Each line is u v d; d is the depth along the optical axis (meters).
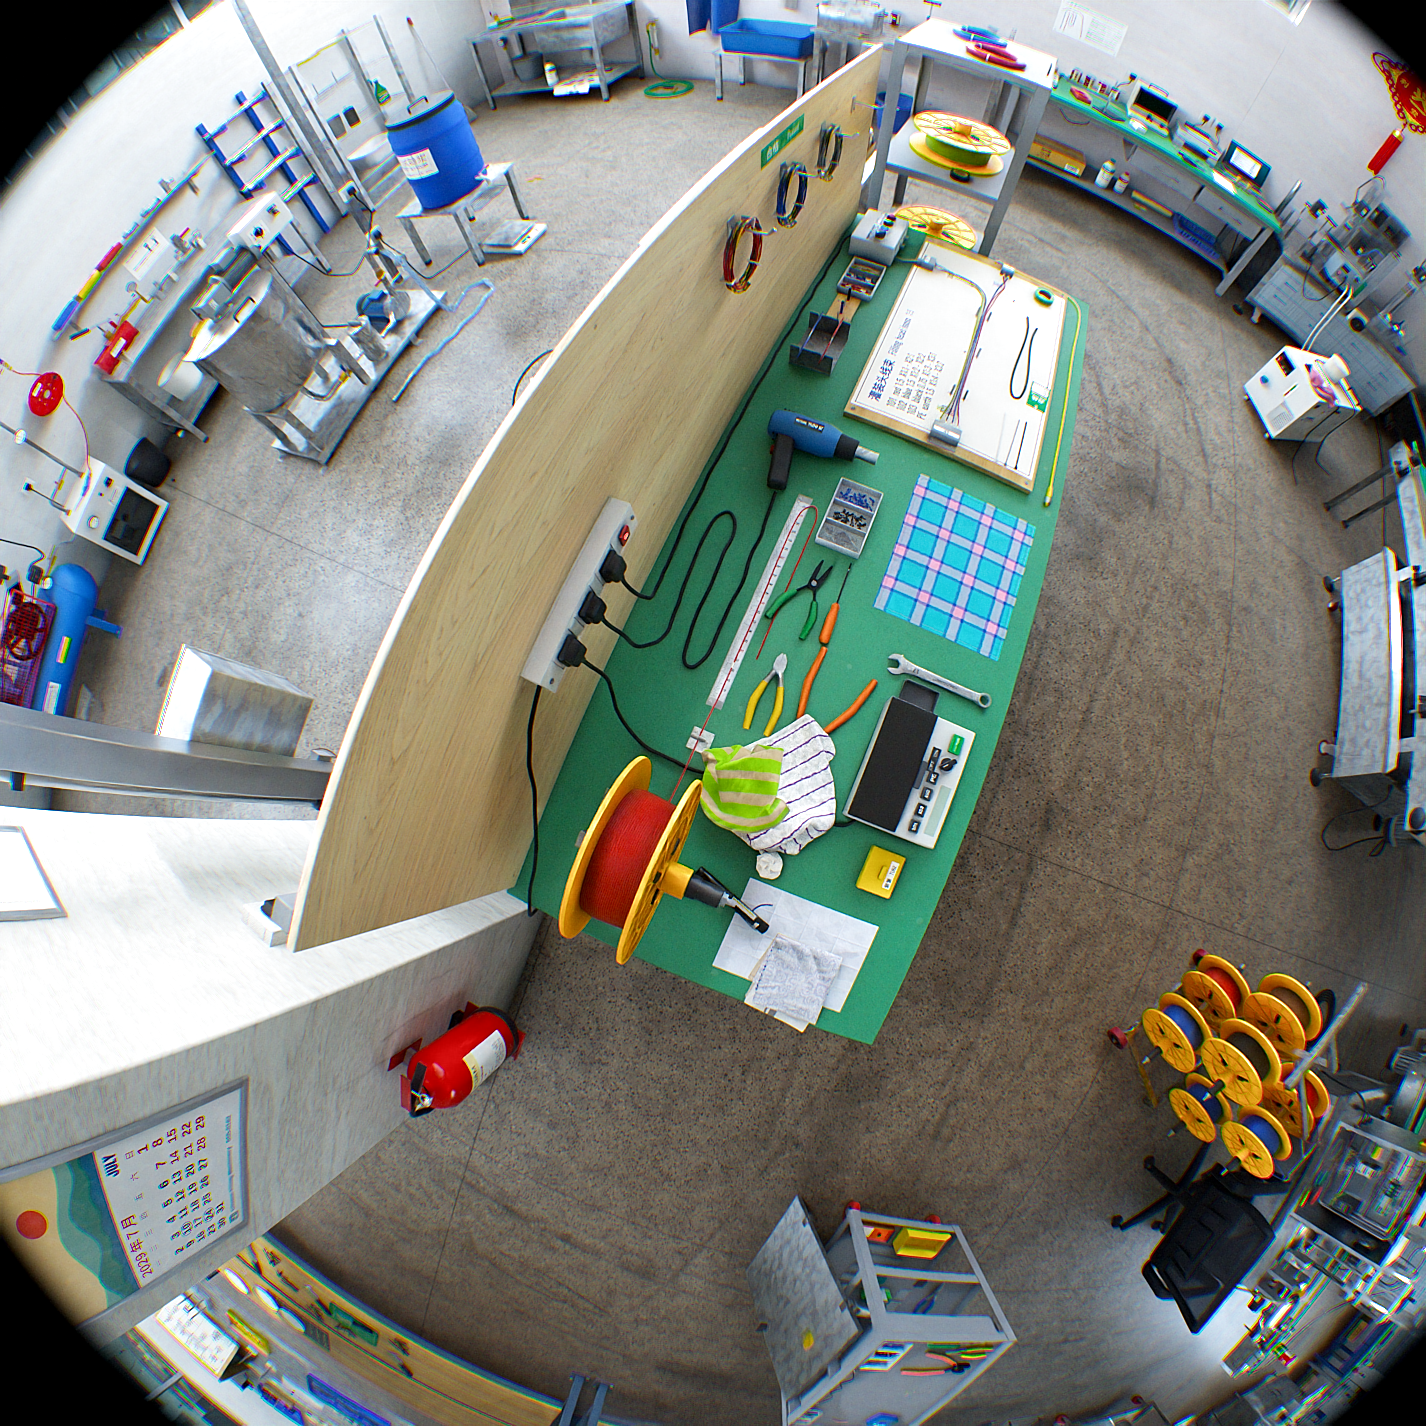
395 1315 1.416
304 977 0.678
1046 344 1.207
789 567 1.125
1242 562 1.987
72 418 1.300
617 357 0.623
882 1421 0.762
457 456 2.052
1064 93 1.611
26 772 0.275
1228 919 1.758
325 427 2.023
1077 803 1.841
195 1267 0.251
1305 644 1.932
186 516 2.069
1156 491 2.030
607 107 2.562
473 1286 1.503
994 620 1.109
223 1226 0.354
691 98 2.560
